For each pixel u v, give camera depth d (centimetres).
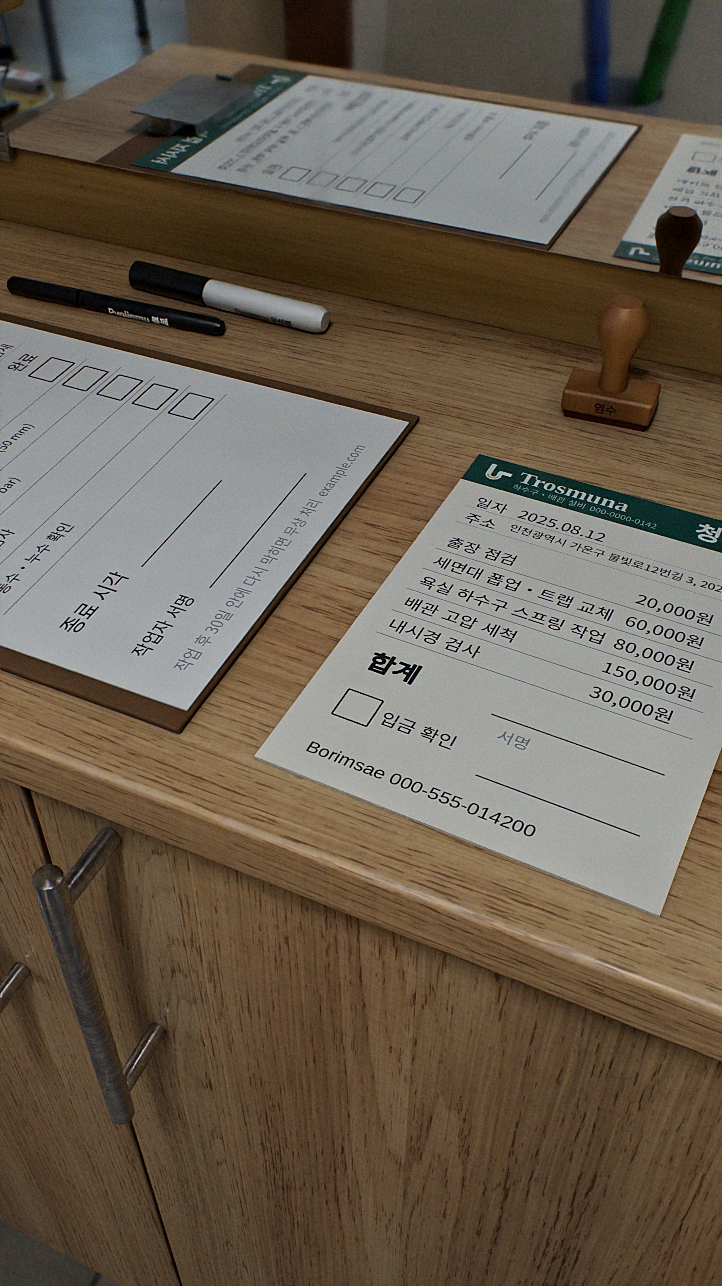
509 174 57.8
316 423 56.6
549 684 44.2
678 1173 45.9
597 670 44.7
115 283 67.9
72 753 41.8
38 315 65.1
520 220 59.1
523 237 59.6
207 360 61.6
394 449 55.2
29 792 49.3
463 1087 48.9
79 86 65.0
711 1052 36.0
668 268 57.5
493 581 48.5
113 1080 54.2
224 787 40.7
